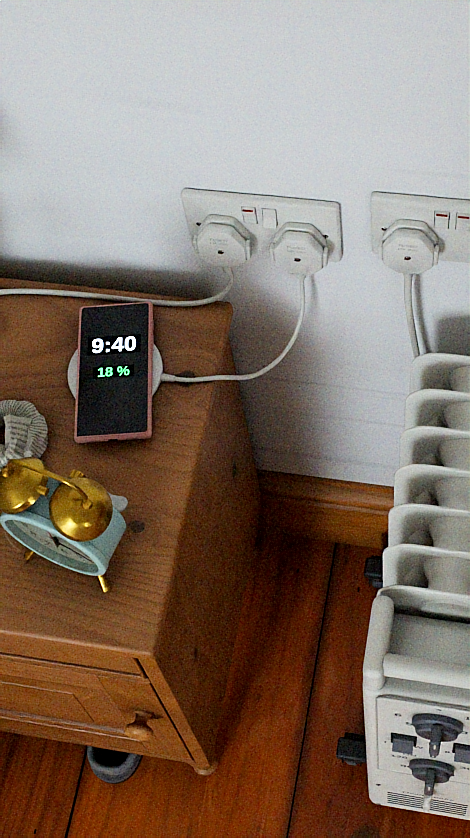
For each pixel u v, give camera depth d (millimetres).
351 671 1750
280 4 970
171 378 1260
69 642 1156
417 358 1270
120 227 1274
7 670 1337
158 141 1143
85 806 1703
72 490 1068
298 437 1612
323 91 1046
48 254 1343
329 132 1089
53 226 1294
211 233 1202
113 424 1229
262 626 1792
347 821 1661
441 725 1163
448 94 1022
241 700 1747
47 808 1706
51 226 1295
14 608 1174
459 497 1207
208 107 1090
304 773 1694
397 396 1472
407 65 1002
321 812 1669
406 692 1150
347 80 1029
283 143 1113
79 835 1686
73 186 1227
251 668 1766
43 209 1271
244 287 1328
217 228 1200
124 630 1154
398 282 1268
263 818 1673
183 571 1274
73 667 1270
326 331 1375
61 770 1727
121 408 1236
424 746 1276
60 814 1701
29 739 1751
